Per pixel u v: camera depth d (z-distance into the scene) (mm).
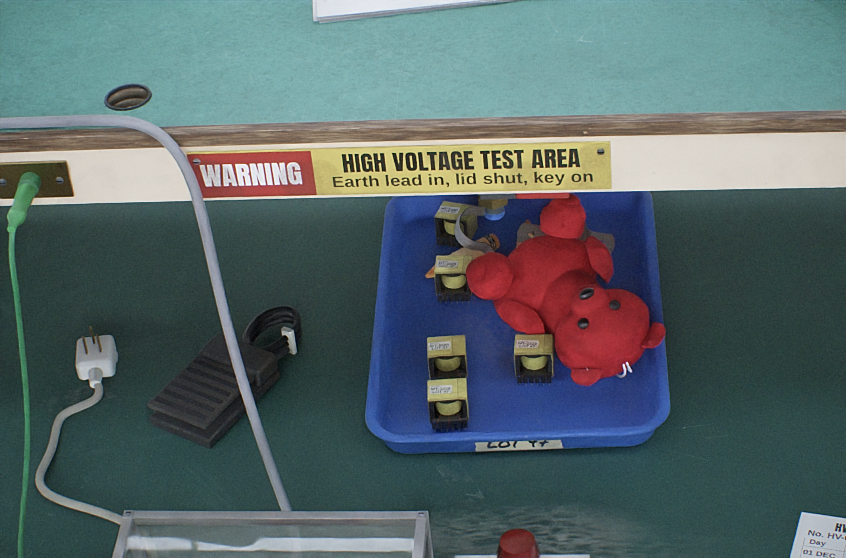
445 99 1363
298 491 1564
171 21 1482
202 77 1413
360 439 1607
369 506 1544
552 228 1654
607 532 1501
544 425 1599
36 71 1440
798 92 1337
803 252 1759
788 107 1323
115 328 1749
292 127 1349
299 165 1365
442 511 1533
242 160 1366
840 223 1789
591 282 1642
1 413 1667
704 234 1792
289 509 1505
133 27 1480
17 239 1871
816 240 1772
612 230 1803
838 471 1532
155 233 1860
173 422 1623
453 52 1412
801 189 1836
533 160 1349
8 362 1722
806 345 1657
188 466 1597
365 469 1578
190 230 1859
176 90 1401
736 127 1320
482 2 1465
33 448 1628
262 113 1367
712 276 1742
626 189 1363
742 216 1809
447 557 1493
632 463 1559
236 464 1594
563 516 1518
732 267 1750
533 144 1341
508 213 1833
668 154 1341
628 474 1550
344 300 1756
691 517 1506
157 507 1560
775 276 1735
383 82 1387
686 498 1523
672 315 1703
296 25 1461
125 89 1414
